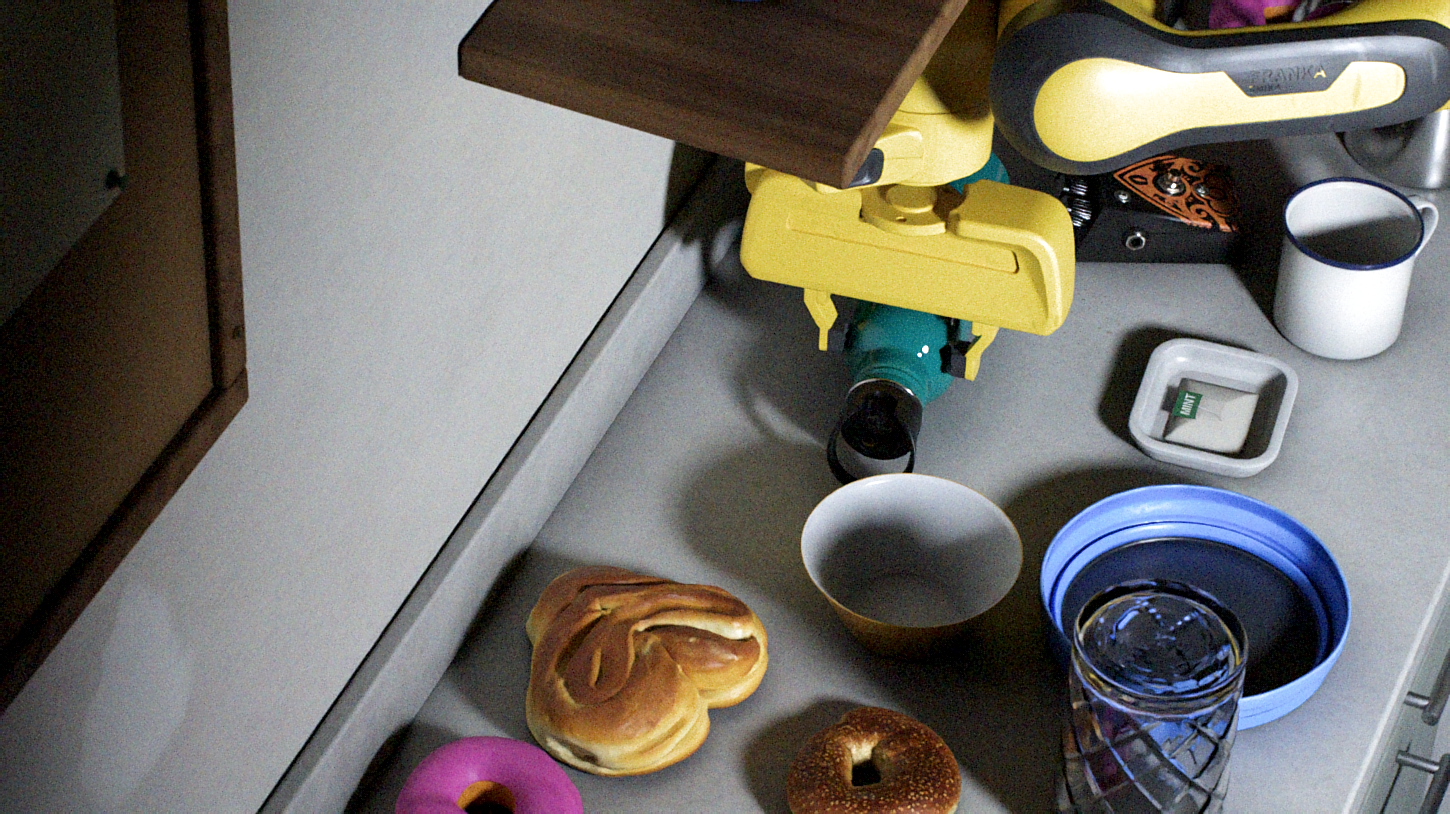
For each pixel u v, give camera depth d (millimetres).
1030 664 2407
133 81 1780
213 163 1864
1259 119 2315
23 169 1702
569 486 2507
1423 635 2441
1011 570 2395
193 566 2031
